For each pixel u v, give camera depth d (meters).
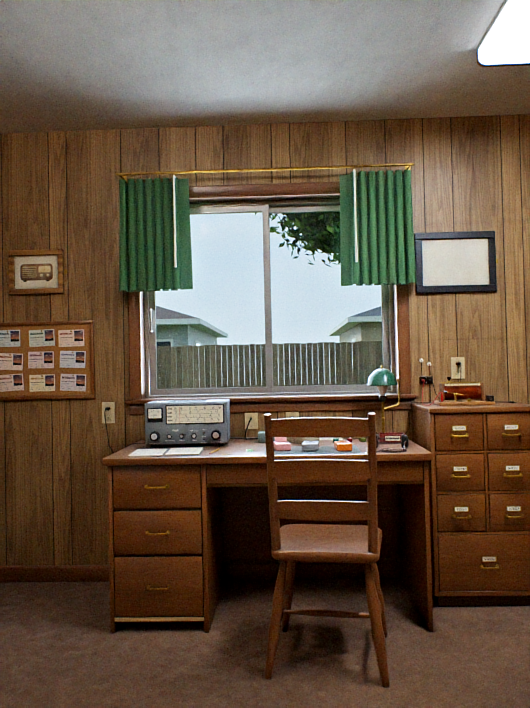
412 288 3.324
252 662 2.386
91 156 3.407
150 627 2.735
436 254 3.316
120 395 3.372
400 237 3.195
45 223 3.408
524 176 3.315
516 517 2.828
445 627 2.665
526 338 3.296
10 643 2.602
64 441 3.378
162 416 3.007
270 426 2.244
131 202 3.255
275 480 2.275
